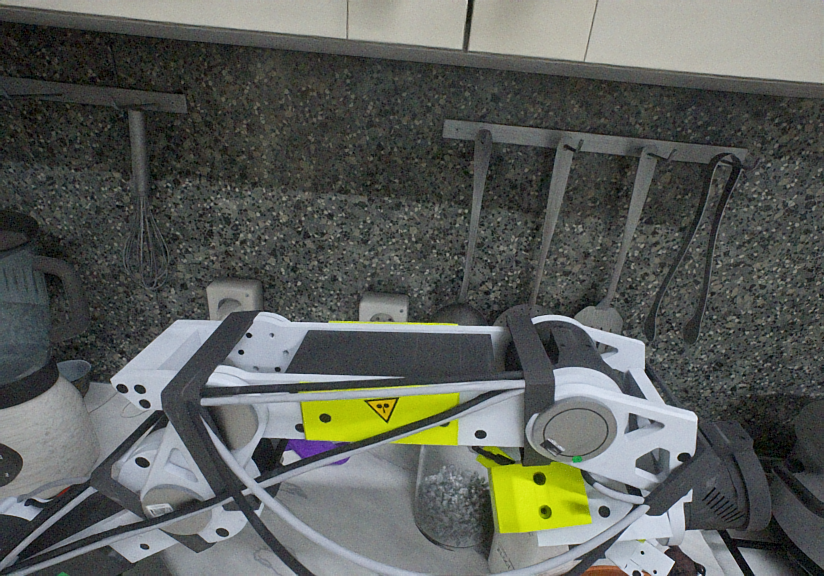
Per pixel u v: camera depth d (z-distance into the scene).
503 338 0.287
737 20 0.263
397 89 0.592
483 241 0.675
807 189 0.618
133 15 0.279
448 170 0.633
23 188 0.678
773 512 0.655
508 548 0.517
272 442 0.321
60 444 0.591
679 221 0.646
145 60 0.593
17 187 0.678
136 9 0.277
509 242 0.674
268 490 0.306
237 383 0.238
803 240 0.649
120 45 0.587
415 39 0.276
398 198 0.654
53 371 0.588
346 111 0.607
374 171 0.639
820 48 0.267
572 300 0.709
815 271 0.667
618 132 0.600
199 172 0.653
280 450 0.324
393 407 0.238
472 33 0.273
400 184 0.645
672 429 0.230
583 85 0.578
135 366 0.259
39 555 0.305
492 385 0.219
